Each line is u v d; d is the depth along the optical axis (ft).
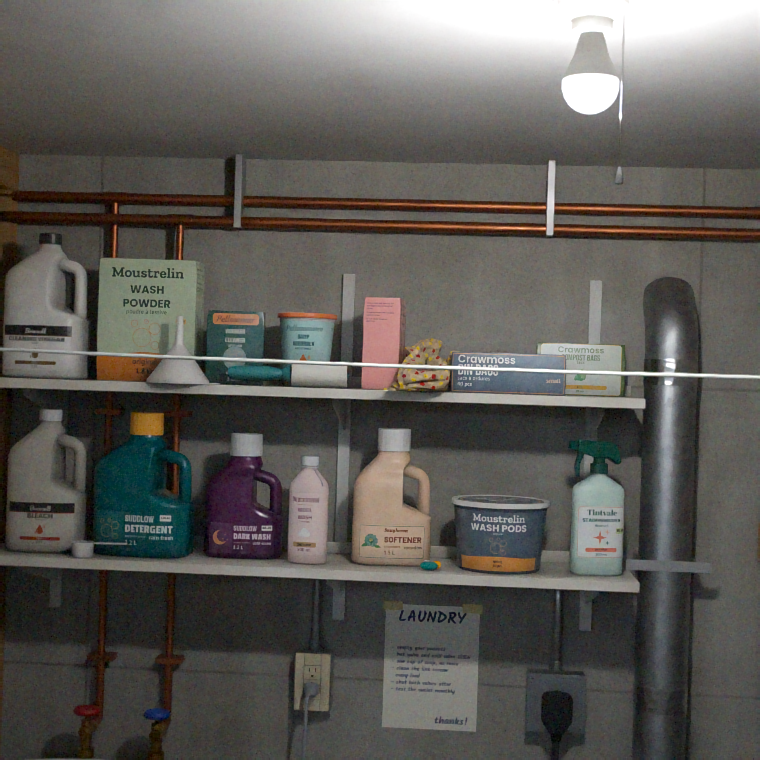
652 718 8.110
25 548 7.993
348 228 8.403
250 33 5.435
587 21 4.519
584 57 4.523
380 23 5.217
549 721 8.220
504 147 7.910
